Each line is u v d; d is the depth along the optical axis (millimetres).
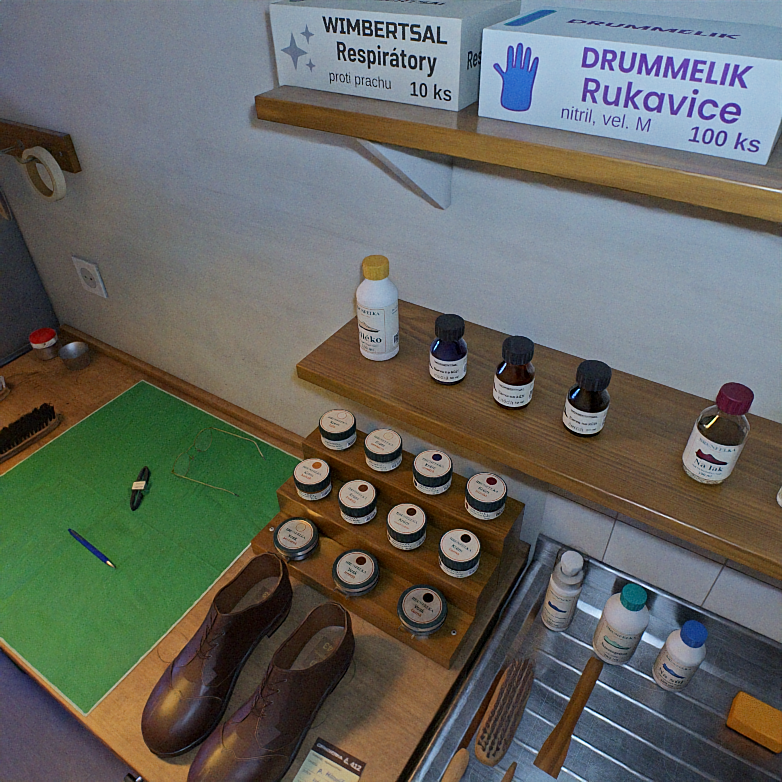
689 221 619
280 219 946
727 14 508
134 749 831
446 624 924
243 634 884
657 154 436
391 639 945
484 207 741
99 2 899
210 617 866
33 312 1552
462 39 490
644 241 656
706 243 622
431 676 900
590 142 458
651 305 692
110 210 1194
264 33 773
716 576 851
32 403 1395
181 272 1177
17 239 1456
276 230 965
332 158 825
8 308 1494
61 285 1500
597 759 810
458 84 509
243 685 896
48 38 1009
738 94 403
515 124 493
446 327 702
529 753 819
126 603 1001
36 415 1297
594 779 792
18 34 1047
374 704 871
